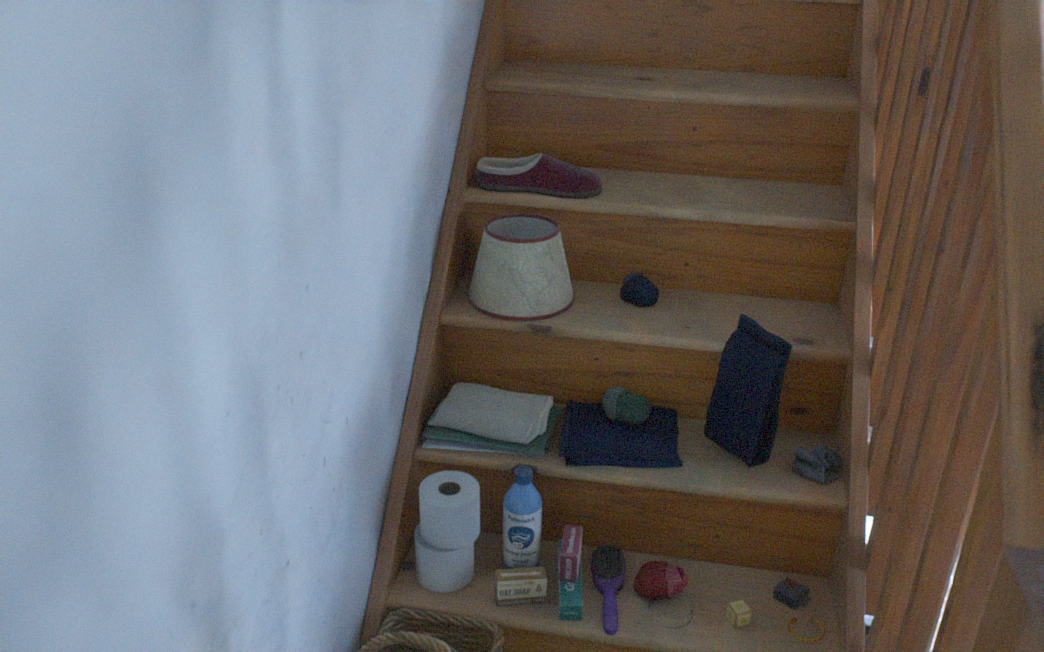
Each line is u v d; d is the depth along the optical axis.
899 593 1.533
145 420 0.948
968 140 1.341
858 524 1.723
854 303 1.876
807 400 1.931
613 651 1.754
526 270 1.932
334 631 1.602
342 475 1.563
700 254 2.061
